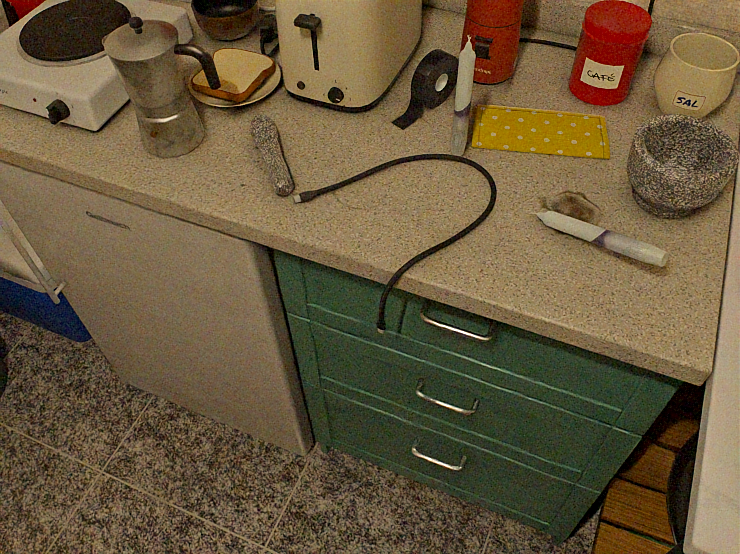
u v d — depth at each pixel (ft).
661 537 4.039
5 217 5.475
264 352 3.914
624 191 2.924
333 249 2.755
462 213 2.864
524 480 4.049
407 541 4.854
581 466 3.612
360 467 5.216
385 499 5.053
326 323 3.507
